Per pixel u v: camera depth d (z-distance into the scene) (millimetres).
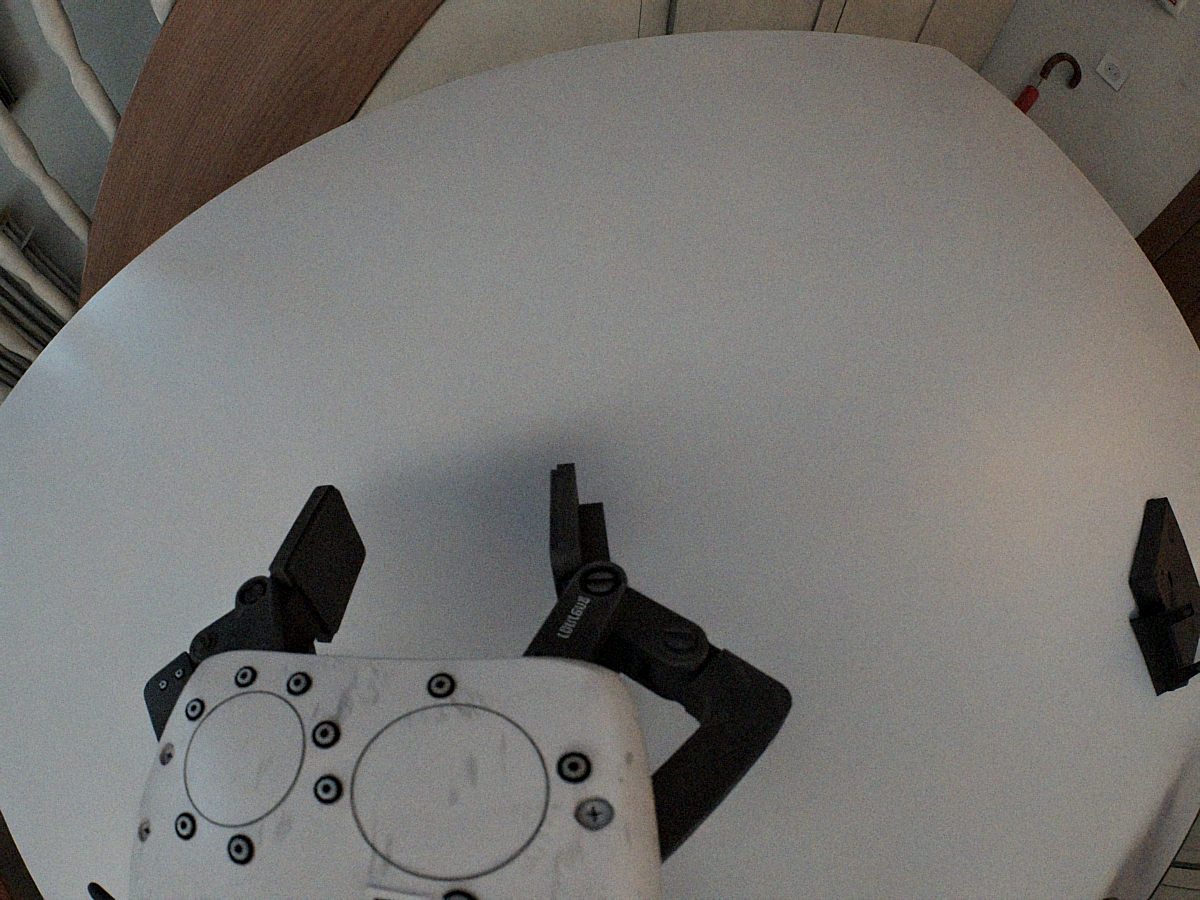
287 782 51
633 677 102
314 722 63
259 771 52
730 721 79
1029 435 263
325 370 257
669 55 397
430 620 215
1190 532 240
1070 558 233
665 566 228
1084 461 259
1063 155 464
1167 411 290
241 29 254
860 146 359
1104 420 275
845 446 253
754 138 346
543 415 252
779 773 194
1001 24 613
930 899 155
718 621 220
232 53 272
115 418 240
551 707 70
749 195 318
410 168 319
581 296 278
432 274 282
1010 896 143
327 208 304
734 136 345
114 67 461
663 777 71
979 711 201
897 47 499
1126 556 233
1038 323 302
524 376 259
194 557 214
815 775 193
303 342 263
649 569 228
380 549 225
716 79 382
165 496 224
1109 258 368
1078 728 188
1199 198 358
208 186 390
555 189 310
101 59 404
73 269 819
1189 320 547
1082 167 691
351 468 238
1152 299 361
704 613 221
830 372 269
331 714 65
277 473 234
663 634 95
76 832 112
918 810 181
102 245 327
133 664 184
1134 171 532
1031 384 279
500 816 52
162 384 250
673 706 206
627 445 248
